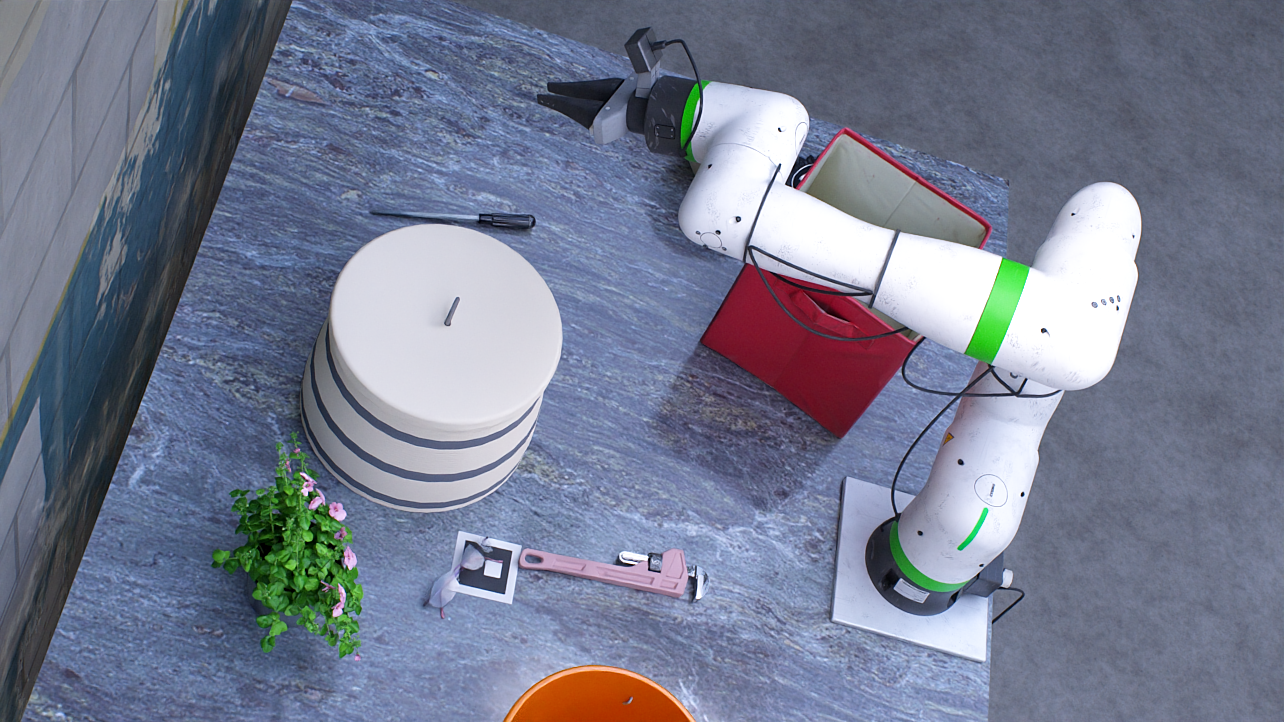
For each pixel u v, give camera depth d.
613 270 2.630
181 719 2.095
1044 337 1.955
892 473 2.581
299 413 2.354
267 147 2.567
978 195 2.929
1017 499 2.307
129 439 2.264
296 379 2.380
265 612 2.163
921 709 2.388
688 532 2.430
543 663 2.266
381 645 2.216
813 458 2.555
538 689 1.949
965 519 2.266
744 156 2.045
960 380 2.710
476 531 2.337
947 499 2.287
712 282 2.672
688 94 2.123
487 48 2.790
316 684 2.165
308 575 2.119
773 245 2.013
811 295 2.398
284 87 2.634
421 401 2.141
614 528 2.400
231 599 2.191
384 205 2.573
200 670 2.133
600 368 2.531
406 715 2.177
